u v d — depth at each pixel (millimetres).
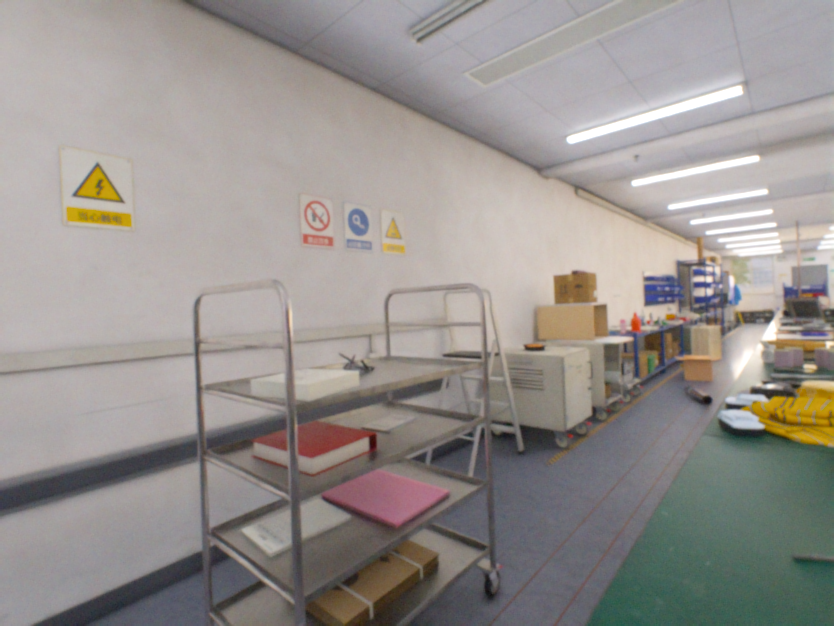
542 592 1737
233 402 2125
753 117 3539
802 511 754
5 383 1514
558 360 3334
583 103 3227
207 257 2050
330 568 1203
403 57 2533
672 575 597
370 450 1403
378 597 1384
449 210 3522
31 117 1586
